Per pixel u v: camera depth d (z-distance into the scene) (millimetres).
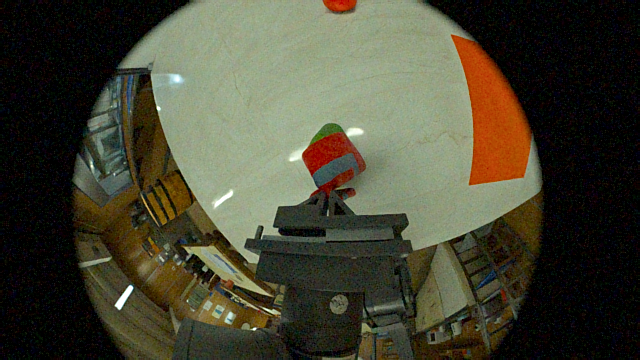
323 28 73
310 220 75
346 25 61
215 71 138
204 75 142
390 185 206
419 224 227
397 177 194
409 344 98
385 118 148
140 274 1029
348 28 65
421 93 99
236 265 761
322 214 88
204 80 151
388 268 52
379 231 63
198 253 1085
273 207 316
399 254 54
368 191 227
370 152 187
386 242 56
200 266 1204
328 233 70
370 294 164
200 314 2025
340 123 175
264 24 68
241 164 268
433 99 95
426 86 87
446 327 582
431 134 130
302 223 75
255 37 90
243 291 3289
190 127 237
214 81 155
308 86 150
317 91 153
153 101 367
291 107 177
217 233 1225
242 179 293
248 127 214
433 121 117
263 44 103
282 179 263
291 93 162
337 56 107
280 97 169
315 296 55
